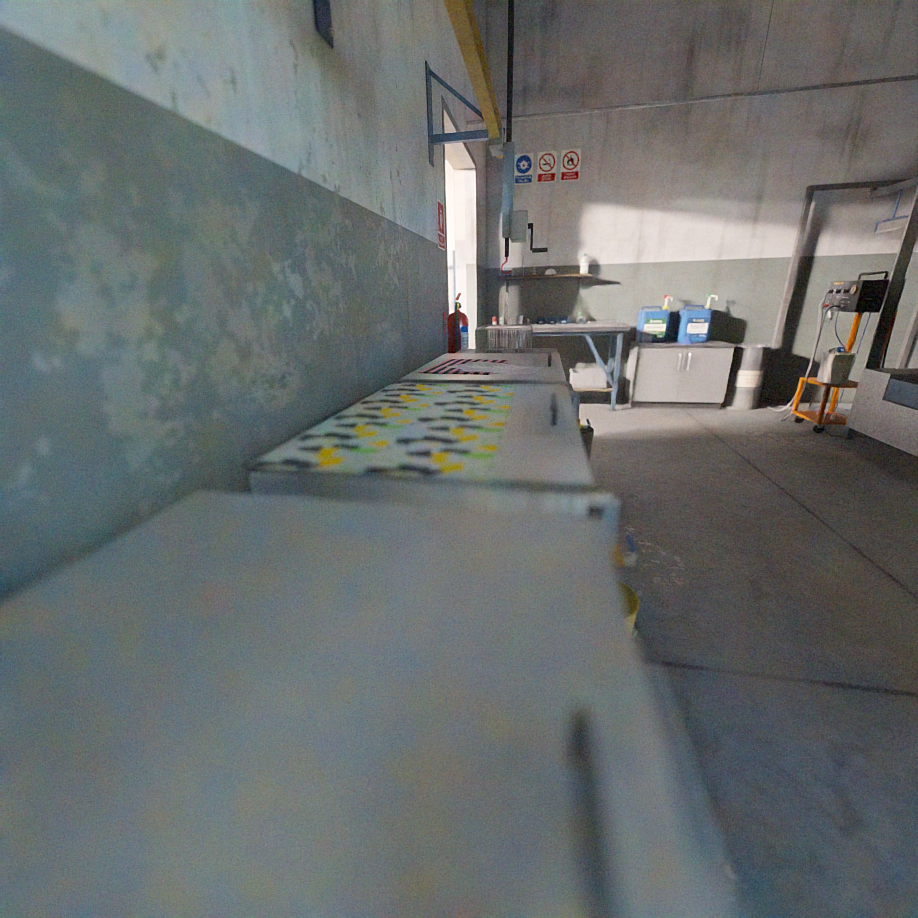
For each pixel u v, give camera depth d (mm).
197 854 226
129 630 384
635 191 4436
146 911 205
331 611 401
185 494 847
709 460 3207
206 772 265
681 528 2285
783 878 912
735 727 1231
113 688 326
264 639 370
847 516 2365
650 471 3033
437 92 2550
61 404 620
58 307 611
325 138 1311
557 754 271
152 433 768
